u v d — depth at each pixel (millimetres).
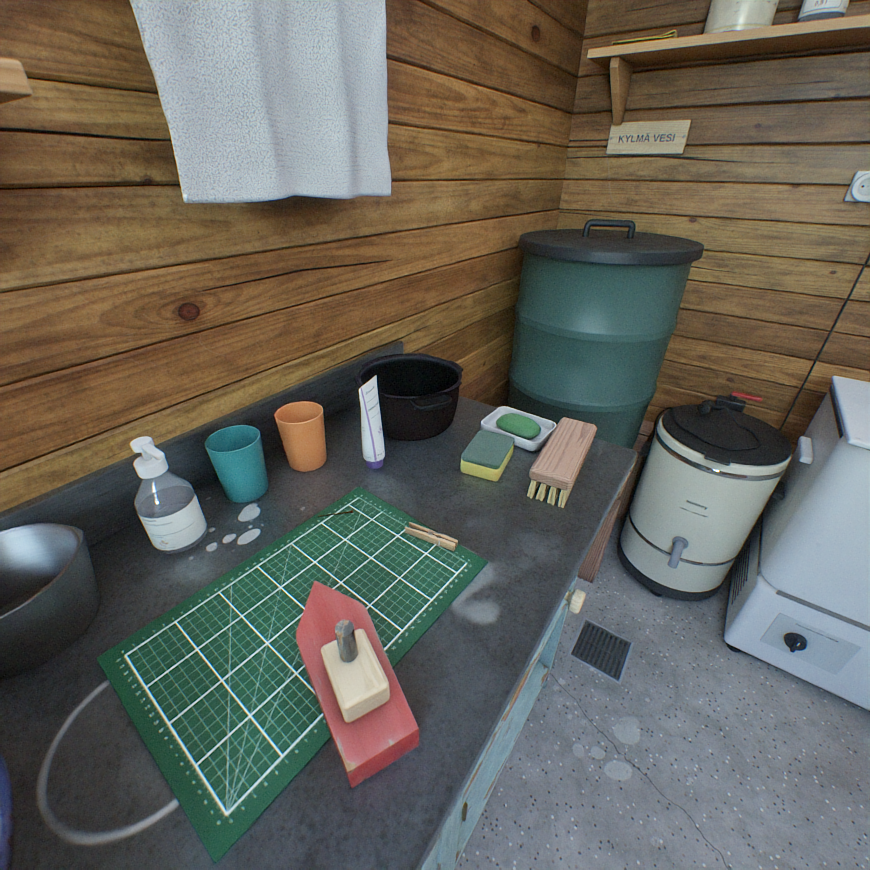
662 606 1425
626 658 1271
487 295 1268
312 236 708
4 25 374
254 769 346
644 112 1252
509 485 673
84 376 508
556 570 529
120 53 443
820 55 1015
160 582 509
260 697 394
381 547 555
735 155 1179
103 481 544
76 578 433
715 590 1403
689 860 891
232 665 420
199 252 571
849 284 1158
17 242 425
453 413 791
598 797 984
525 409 1374
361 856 305
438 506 629
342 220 748
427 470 705
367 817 324
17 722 376
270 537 573
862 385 1116
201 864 300
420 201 899
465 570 523
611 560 1595
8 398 457
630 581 1513
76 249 465
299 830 317
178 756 353
